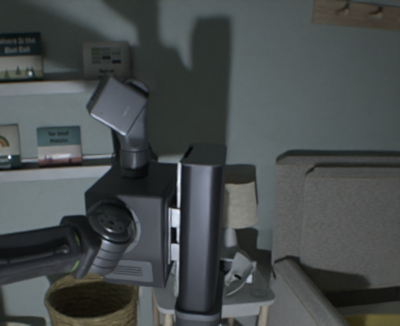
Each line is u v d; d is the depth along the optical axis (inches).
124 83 31.99
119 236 31.09
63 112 63.24
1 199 68.14
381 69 67.68
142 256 36.19
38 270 27.18
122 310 64.84
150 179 37.23
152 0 57.51
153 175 38.31
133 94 32.47
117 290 75.80
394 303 73.57
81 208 71.40
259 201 76.34
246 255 76.19
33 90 57.17
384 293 79.41
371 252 71.71
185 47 61.50
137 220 34.53
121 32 59.00
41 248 26.84
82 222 30.55
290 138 71.37
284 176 69.03
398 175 68.22
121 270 37.77
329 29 63.24
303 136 71.56
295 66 65.41
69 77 60.46
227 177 70.70
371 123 72.28
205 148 37.56
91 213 32.23
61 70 60.18
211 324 39.71
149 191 34.38
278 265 71.55
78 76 60.62
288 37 62.99
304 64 65.46
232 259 66.91
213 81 64.68
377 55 66.40
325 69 66.35
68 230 28.58
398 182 68.37
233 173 70.21
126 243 31.55
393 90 69.84
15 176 62.68
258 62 64.26
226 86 65.38
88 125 64.88
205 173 33.19
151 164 41.59
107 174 38.51
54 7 55.82
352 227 69.54
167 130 67.39
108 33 58.77
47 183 68.26
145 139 36.04
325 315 58.12
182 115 66.58
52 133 63.78
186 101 65.58
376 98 70.11
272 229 79.64
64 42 58.35
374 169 68.33
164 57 61.74
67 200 70.28
